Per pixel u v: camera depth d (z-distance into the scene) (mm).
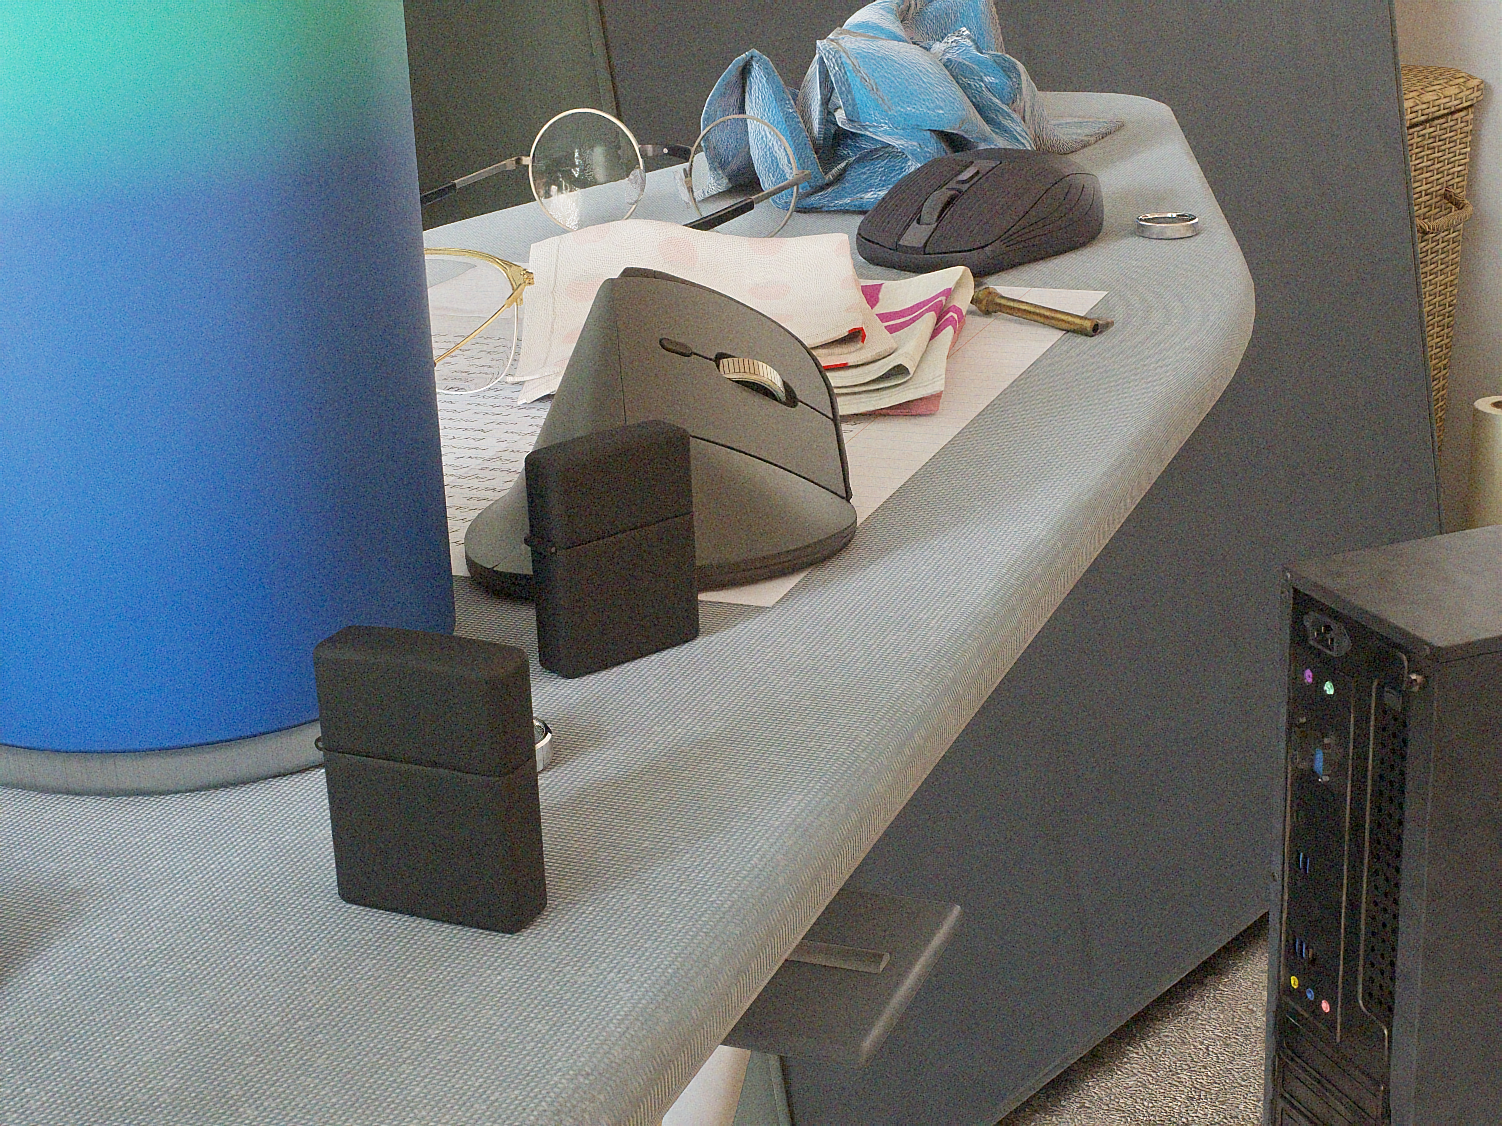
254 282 459
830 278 810
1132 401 728
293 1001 409
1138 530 1811
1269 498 1955
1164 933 1859
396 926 433
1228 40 1883
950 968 1654
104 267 448
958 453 686
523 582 583
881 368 726
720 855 455
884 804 496
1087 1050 1782
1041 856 1731
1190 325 810
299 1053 394
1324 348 2014
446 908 430
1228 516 1908
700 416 608
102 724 478
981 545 612
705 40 1439
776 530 595
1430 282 2408
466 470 688
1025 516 632
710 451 603
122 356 454
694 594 553
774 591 586
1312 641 1437
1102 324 802
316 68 458
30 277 448
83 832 475
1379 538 2099
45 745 481
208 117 446
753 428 618
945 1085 1655
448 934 430
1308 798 1477
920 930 561
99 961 425
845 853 475
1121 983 1816
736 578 586
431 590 515
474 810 420
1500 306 2518
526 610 581
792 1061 1532
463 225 1013
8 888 453
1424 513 2161
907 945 554
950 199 905
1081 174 920
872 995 534
